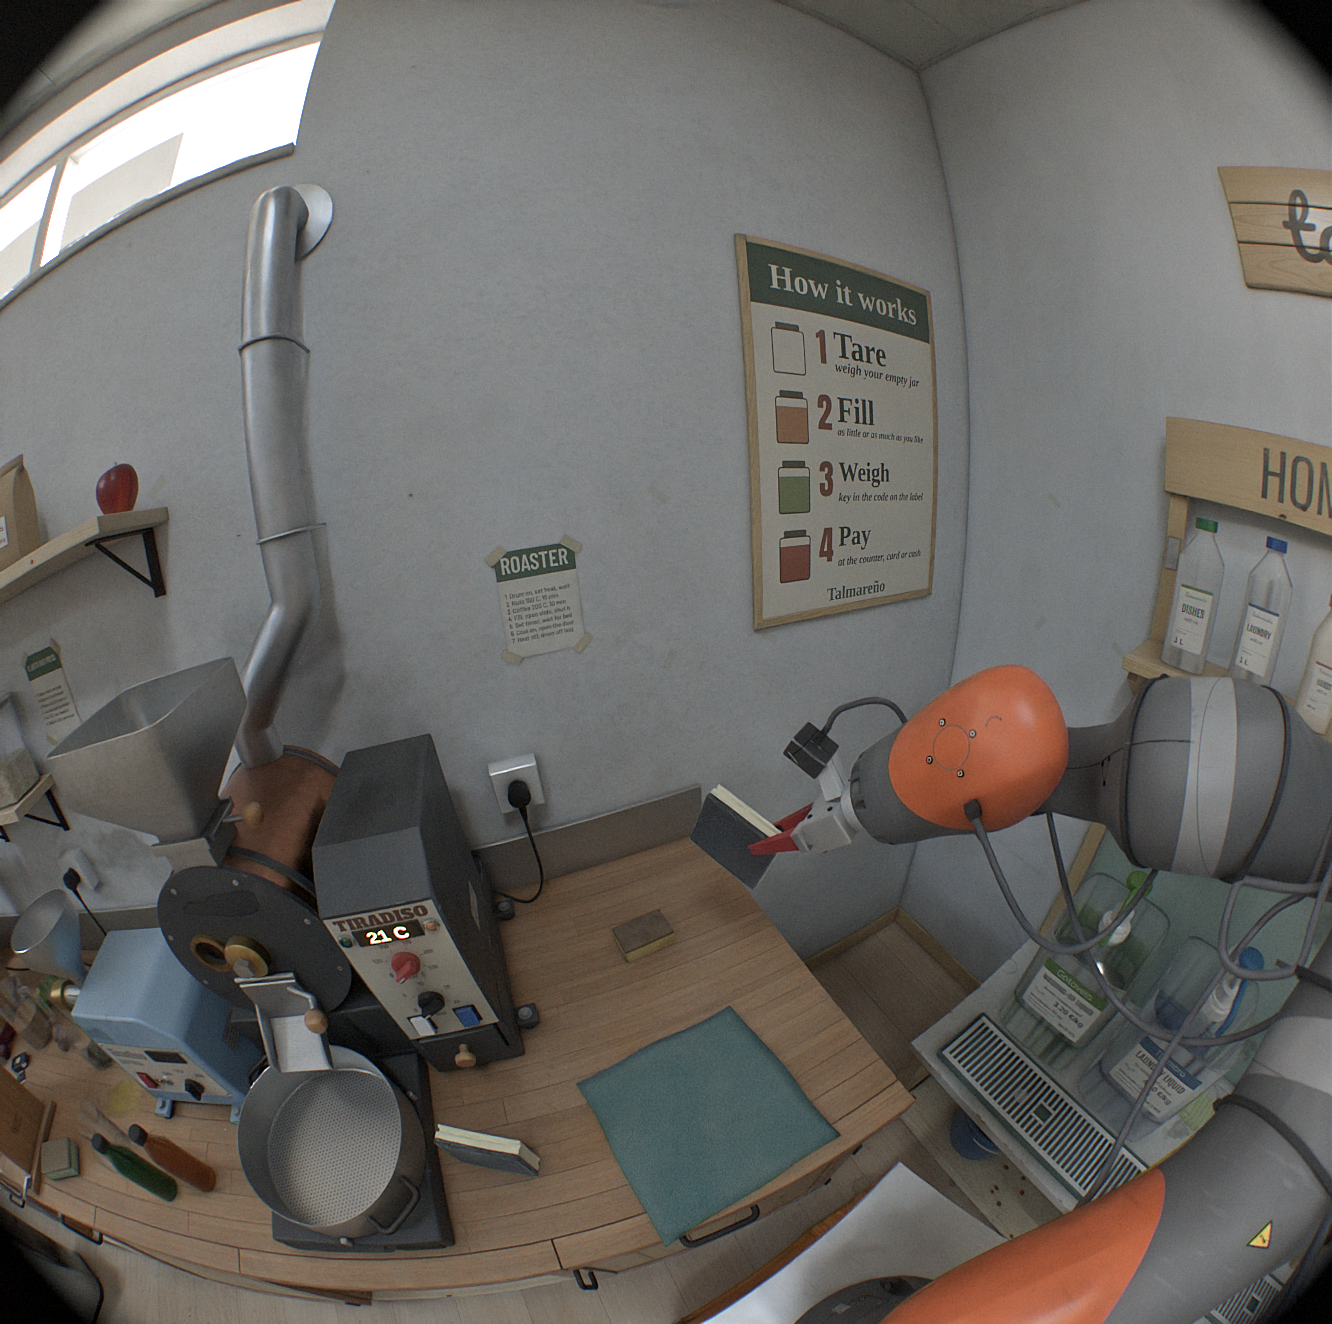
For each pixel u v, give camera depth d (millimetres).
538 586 747
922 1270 229
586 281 610
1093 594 818
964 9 300
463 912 529
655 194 587
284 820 464
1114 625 781
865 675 1113
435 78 353
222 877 341
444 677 730
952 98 576
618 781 926
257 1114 312
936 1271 222
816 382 811
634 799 955
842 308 778
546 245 564
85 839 451
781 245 687
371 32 242
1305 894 99
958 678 1247
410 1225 272
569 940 776
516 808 814
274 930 382
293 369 479
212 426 445
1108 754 272
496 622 739
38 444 254
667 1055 567
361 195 412
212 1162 243
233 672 390
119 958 319
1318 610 332
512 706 793
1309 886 98
